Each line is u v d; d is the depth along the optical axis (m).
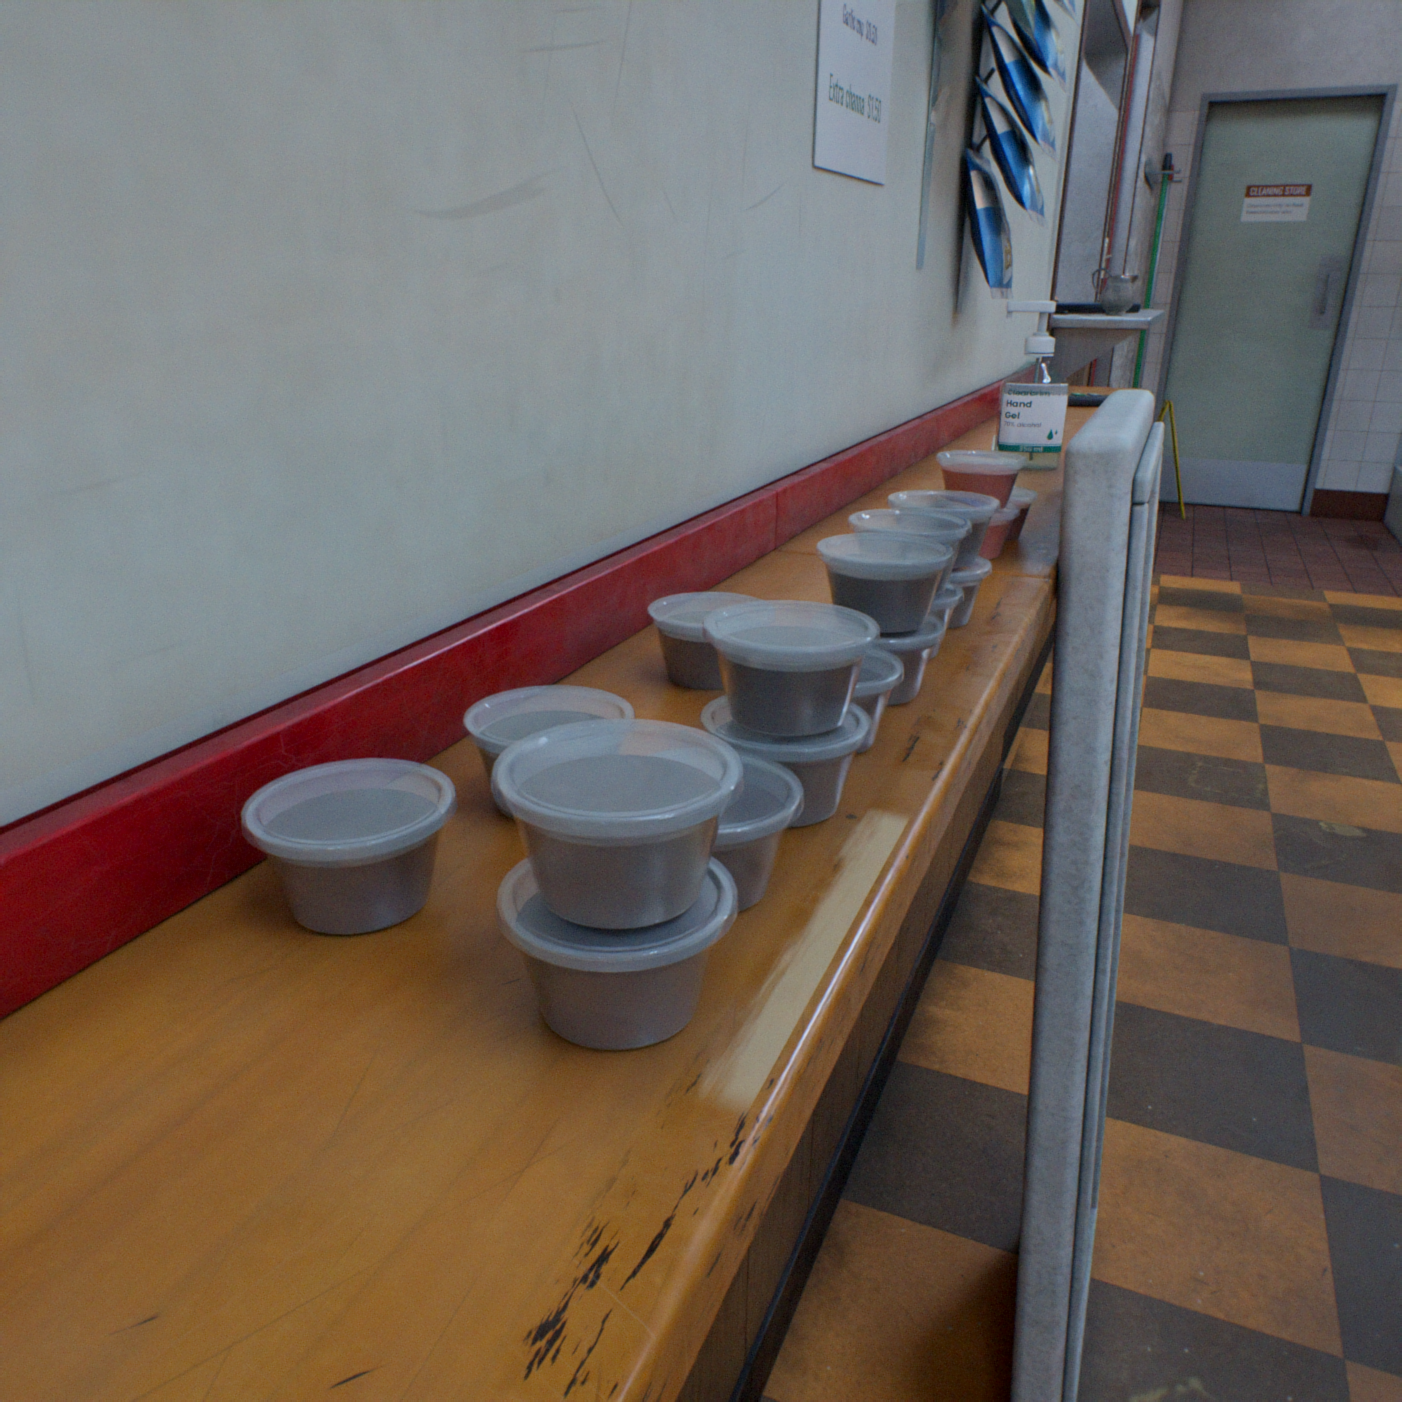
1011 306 1.173
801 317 0.870
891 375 1.162
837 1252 1.387
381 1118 0.266
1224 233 5.751
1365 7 5.178
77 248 0.304
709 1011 0.306
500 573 0.524
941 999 1.879
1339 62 5.280
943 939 2.052
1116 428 0.790
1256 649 3.732
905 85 1.047
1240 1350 1.264
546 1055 0.288
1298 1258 1.385
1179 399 6.080
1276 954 2.017
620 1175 0.249
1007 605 0.700
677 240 0.646
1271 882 2.264
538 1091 0.275
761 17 0.711
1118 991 1.907
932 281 1.274
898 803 0.430
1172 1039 1.787
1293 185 5.570
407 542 0.456
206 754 0.356
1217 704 3.233
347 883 0.327
